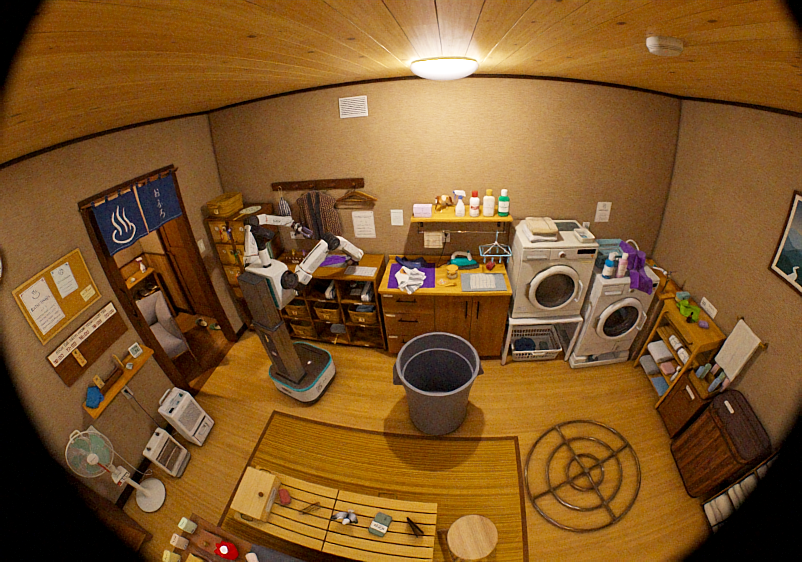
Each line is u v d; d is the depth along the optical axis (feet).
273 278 5.679
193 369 7.435
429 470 5.086
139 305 7.018
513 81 6.436
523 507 3.946
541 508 3.830
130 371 4.075
